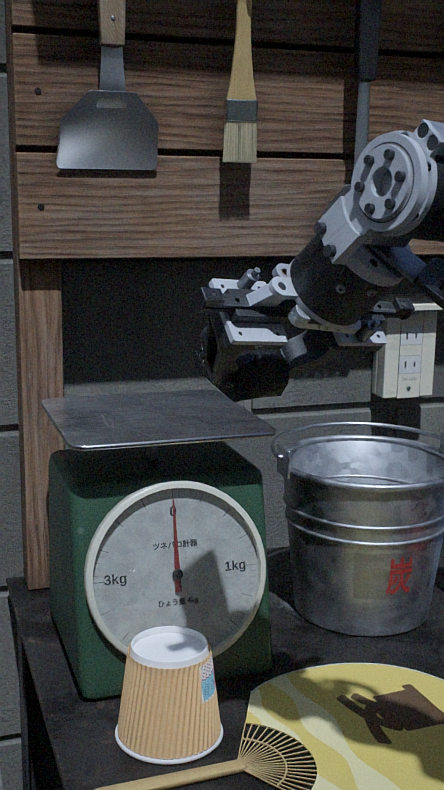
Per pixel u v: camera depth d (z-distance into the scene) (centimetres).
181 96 98.2
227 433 84.1
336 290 56.2
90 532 83.5
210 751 76.5
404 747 77.5
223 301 56.2
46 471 104.1
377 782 72.9
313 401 119.2
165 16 96.0
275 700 84.2
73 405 93.8
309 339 66.6
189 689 75.0
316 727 80.1
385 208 50.8
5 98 100.1
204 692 75.9
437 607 104.0
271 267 113.6
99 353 109.2
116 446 80.4
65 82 94.3
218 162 101.0
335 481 91.9
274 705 83.3
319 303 57.3
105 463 89.5
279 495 120.5
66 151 94.7
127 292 108.7
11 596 105.3
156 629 80.2
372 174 51.5
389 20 103.6
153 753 75.1
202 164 100.5
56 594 94.3
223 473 87.7
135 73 96.3
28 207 95.8
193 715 75.3
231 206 102.5
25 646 94.0
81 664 83.6
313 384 118.7
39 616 100.5
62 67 93.9
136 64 96.1
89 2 93.4
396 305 65.1
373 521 92.5
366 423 109.2
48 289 100.0
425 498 93.0
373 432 122.9
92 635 83.5
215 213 102.1
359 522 92.7
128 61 95.8
